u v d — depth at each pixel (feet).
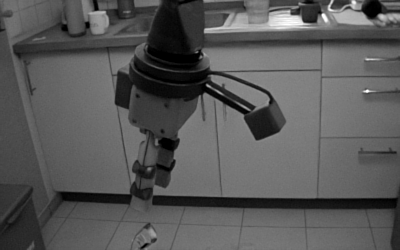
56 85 6.461
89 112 6.563
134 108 1.172
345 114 5.926
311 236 6.257
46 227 6.931
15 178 6.242
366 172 6.241
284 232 6.404
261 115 1.110
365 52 5.526
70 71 6.325
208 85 1.159
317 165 6.321
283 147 6.288
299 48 5.653
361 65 5.606
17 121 6.321
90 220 7.053
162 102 1.133
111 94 6.375
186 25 1.079
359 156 6.153
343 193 6.447
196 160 6.610
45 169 7.117
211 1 7.399
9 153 6.107
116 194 7.379
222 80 6.012
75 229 6.844
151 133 1.208
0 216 4.327
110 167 6.923
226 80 6.003
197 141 6.471
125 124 6.548
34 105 6.675
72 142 6.844
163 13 1.048
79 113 6.599
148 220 6.956
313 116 6.015
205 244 6.306
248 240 6.310
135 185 1.303
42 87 6.516
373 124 5.917
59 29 6.936
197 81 1.146
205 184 6.765
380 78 5.634
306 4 5.711
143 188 1.291
